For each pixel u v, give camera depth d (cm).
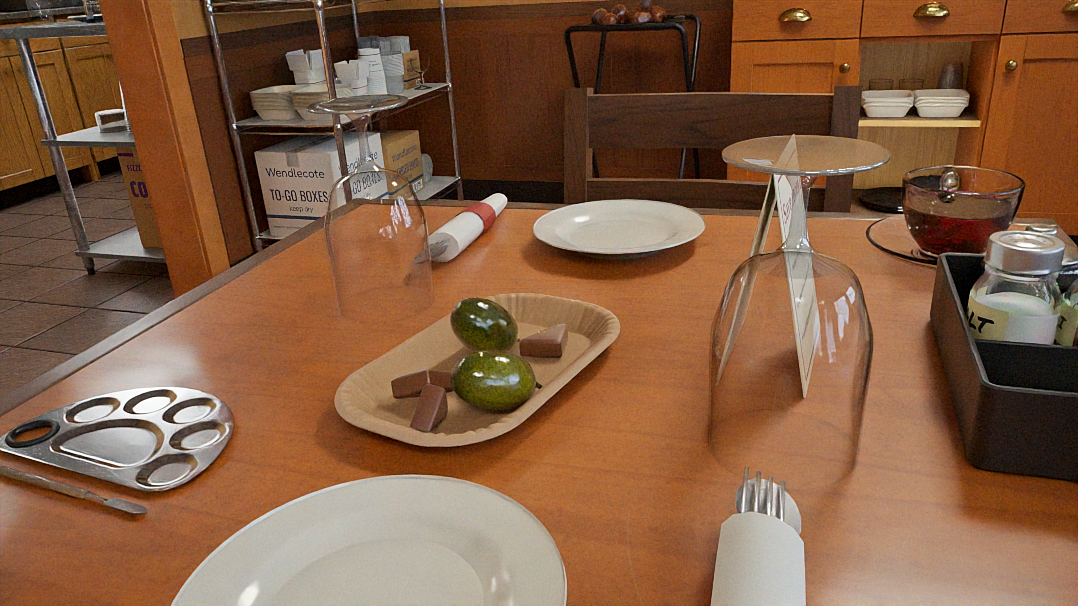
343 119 265.3
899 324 57.6
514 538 36.0
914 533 37.3
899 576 34.9
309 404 51.9
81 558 39.1
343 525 38.0
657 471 43.0
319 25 244.5
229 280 74.2
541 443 46.1
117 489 44.3
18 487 45.1
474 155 363.6
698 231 73.4
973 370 41.8
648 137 109.9
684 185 109.6
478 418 48.9
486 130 356.9
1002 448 40.3
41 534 41.0
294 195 276.2
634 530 38.7
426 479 40.3
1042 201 257.5
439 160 370.2
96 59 448.7
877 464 42.4
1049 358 43.9
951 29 246.0
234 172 276.4
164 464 46.2
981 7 241.3
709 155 329.7
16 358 240.6
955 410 45.7
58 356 240.2
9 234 365.1
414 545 37.2
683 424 47.1
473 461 44.8
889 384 49.9
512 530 36.5
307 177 271.5
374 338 60.6
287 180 274.6
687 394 50.2
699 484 41.7
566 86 337.4
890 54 293.2
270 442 47.9
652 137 109.8
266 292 70.8
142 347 61.5
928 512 38.6
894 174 309.0
